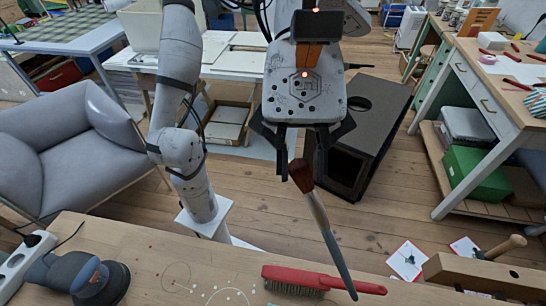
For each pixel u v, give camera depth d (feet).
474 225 5.259
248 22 14.706
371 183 6.114
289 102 0.889
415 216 5.446
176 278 1.985
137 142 4.764
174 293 1.909
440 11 7.287
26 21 9.674
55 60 9.514
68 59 9.772
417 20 10.412
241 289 1.915
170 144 1.637
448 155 5.647
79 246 2.198
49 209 4.185
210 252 2.126
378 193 5.901
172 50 1.580
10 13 14.436
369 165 4.651
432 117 7.142
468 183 4.356
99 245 2.199
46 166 4.698
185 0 1.553
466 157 5.288
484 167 4.021
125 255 2.129
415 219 5.395
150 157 1.708
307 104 0.886
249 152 6.983
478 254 2.262
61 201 4.280
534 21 5.892
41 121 4.829
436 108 6.909
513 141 3.549
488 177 4.898
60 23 8.097
